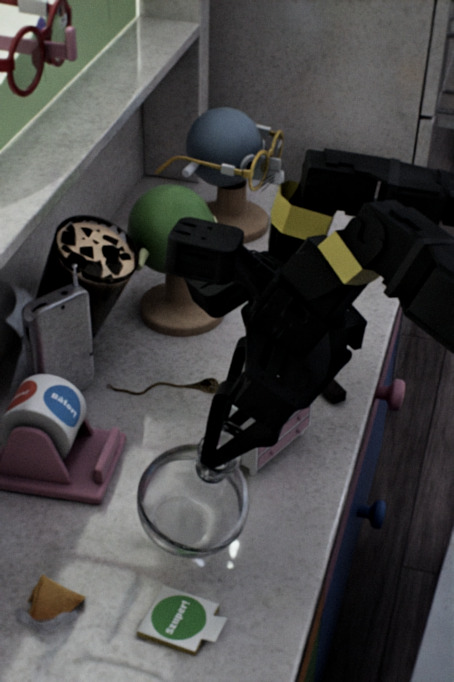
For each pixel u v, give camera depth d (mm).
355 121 1424
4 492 955
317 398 1069
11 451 936
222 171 1228
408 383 1921
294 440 1018
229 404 793
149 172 1433
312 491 964
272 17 1372
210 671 808
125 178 1368
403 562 1582
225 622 845
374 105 1404
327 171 858
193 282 873
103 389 1073
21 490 950
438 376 1939
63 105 1092
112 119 1068
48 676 801
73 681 798
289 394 678
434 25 1322
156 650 822
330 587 1151
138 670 807
